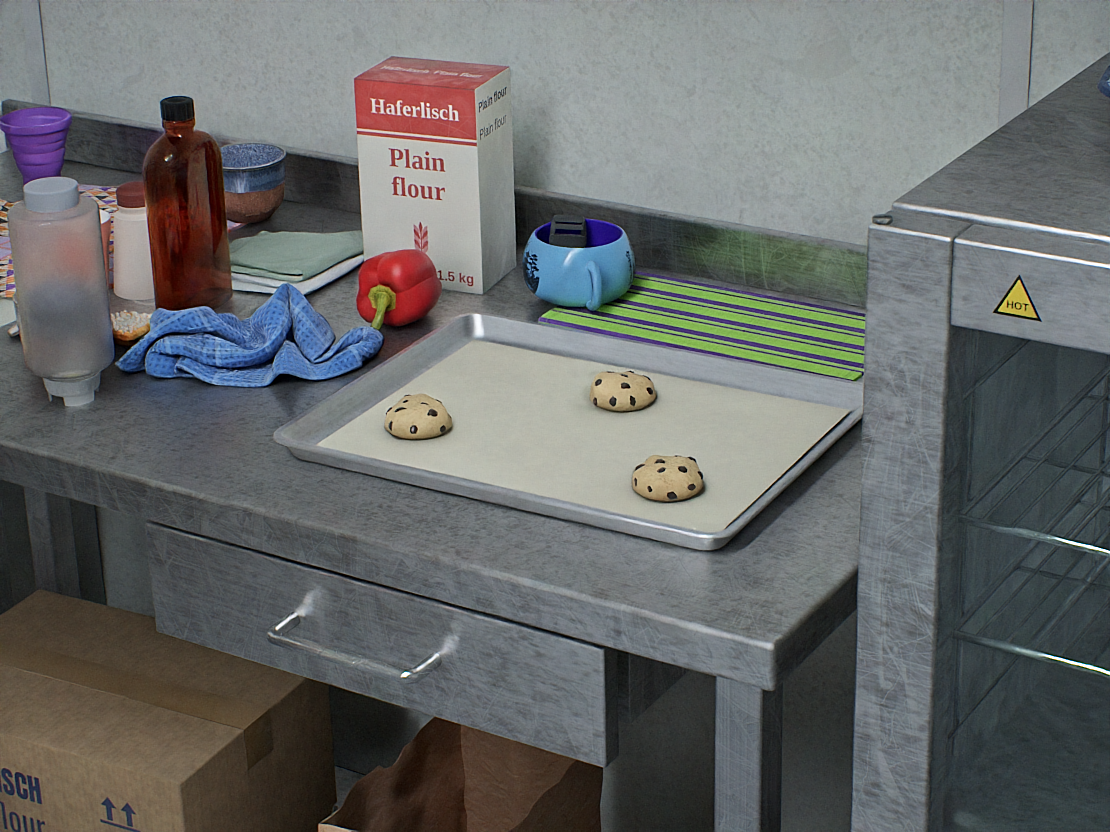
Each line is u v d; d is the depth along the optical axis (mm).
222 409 2148
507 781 2350
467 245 2378
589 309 2316
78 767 2500
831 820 2646
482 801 2400
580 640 1838
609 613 1803
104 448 2077
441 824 2373
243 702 2583
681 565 1852
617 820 2813
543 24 2472
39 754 2521
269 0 2649
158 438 2093
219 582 2020
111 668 2656
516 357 2230
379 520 1936
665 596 1807
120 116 2828
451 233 2379
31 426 2124
